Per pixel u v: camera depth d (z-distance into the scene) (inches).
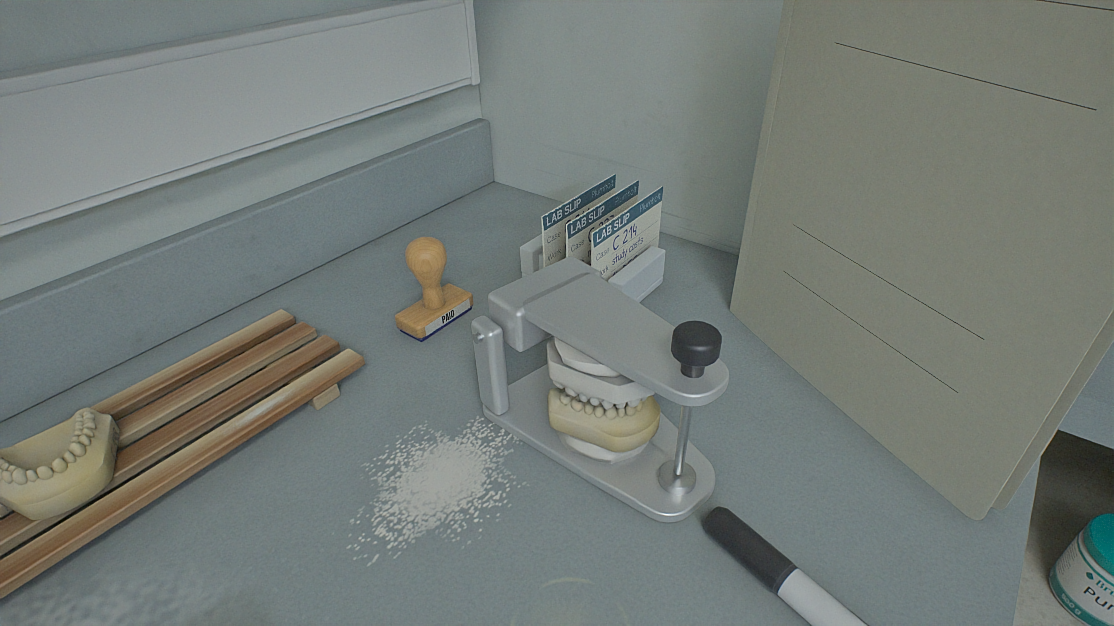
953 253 12.29
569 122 25.21
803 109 15.02
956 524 13.42
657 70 21.76
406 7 21.83
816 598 11.42
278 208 20.86
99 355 17.95
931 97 11.90
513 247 23.99
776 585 11.86
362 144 23.57
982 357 12.28
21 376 16.57
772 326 18.19
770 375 17.54
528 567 12.79
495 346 14.60
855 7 12.96
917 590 12.21
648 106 22.65
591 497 14.21
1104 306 10.10
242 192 20.48
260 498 14.38
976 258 11.88
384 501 14.24
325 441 15.81
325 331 19.72
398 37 21.86
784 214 16.55
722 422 16.07
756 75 19.76
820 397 16.76
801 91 14.95
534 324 14.10
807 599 11.46
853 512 13.73
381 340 19.27
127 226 18.08
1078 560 26.94
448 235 24.92
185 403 16.01
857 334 15.16
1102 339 10.87
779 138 16.06
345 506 14.15
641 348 12.83
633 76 22.44
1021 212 10.91
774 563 11.99
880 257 13.94
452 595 12.32
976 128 11.25
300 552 13.19
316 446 15.68
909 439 14.49
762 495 14.15
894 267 13.66
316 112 20.34
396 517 13.84
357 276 22.45
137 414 15.64
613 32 22.09
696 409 16.48
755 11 18.86
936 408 13.58
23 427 16.46
